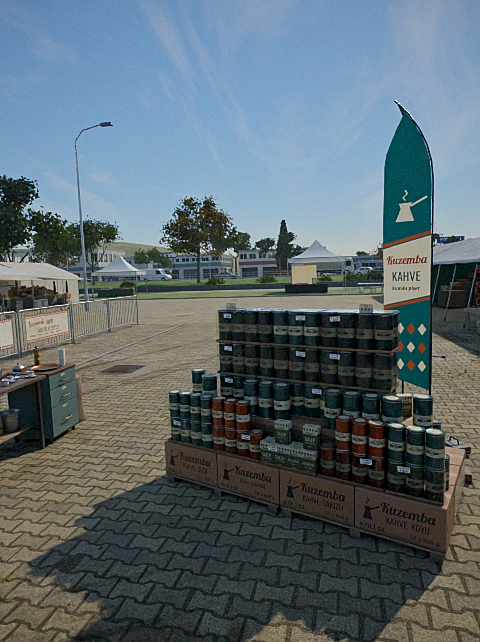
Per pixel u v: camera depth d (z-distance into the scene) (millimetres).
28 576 2624
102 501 3476
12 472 4057
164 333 13571
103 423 5343
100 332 14333
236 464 3368
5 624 2268
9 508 3421
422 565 2606
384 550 2756
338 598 2369
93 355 10094
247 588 2464
